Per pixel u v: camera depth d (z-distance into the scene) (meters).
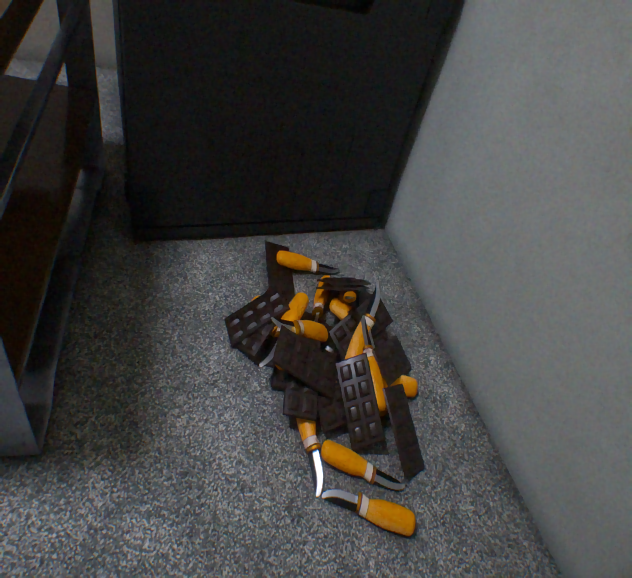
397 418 0.798
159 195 0.885
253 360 0.847
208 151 0.869
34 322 0.597
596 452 0.692
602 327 0.670
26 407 0.675
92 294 0.834
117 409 0.720
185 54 0.741
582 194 0.685
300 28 0.787
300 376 0.768
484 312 0.891
